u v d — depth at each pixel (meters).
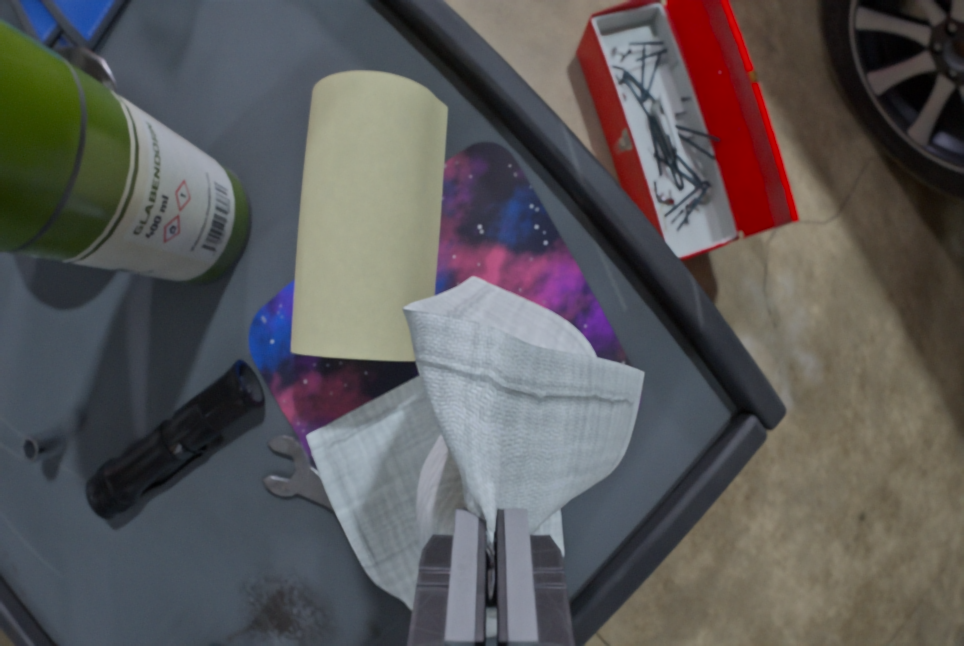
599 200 0.265
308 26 0.261
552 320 0.246
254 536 0.302
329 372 0.289
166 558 0.302
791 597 1.341
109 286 0.278
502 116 0.276
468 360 0.111
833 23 0.983
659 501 0.309
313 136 0.222
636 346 0.293
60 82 0.118
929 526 1.334
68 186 0.133
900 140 1.059
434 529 0.173
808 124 1.163
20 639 0.290
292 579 0.306
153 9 0.254
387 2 0.263
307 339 0.229
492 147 0.275
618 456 0.184
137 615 0.307
